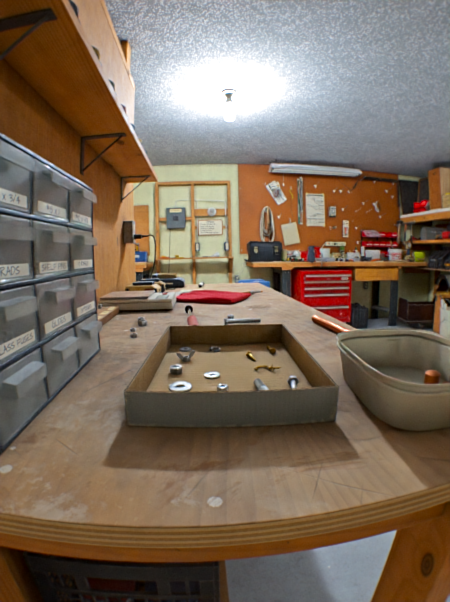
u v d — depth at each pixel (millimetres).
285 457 217
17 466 195
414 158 3306
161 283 1233
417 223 4186
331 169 3709
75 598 366
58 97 561
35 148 550
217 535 154
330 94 2016
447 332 2882
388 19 1140
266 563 805
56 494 172
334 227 4082
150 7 1151
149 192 3985
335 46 1435
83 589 361
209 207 4052
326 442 232
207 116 2483
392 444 217
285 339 480
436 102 1891
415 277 4329
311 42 1423
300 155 3565
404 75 1621
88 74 493
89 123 716
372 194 4115
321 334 569
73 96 567
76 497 172
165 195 4002
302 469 201
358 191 4100
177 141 3080
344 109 2244
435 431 223
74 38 383
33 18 317
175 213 3951
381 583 310
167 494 181
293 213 4093
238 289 1341
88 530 150
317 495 173
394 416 236
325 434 244
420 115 2158
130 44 1429
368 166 3851
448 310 2851
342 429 248
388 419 244
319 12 1171
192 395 260
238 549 221
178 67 1707
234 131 2840
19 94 463
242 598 684
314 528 158
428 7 992
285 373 378
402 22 1139
